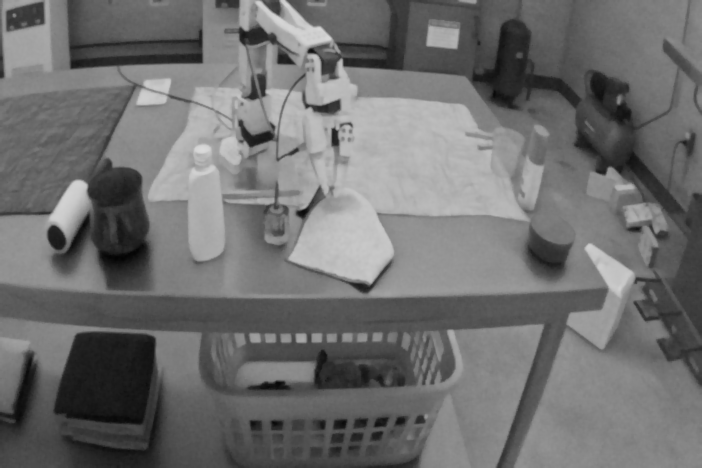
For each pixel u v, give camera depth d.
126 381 1.198
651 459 1.544
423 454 1.276
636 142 3.291
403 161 0.994
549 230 0.795
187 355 1.442
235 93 1.173
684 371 1.882
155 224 0.766
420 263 0.760
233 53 3.142
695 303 2.008
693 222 2.046
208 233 0.698
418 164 0.991
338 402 1.052
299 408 1.072
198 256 0.706
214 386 1.023
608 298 1.900
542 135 0.845
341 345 1.486
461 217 0.866
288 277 0.708
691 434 1.612
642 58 3.165
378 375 1.349
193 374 1.392
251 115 0.827
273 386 1.353
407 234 0.813
